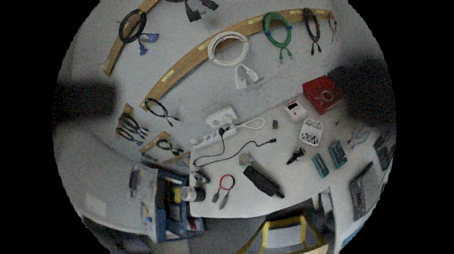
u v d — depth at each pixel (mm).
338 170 182
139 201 730
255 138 497
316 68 355
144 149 718
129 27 129
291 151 361
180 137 666
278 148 403
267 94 483
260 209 286
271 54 329
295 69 375
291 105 443
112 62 194
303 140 328
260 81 426
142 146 718
